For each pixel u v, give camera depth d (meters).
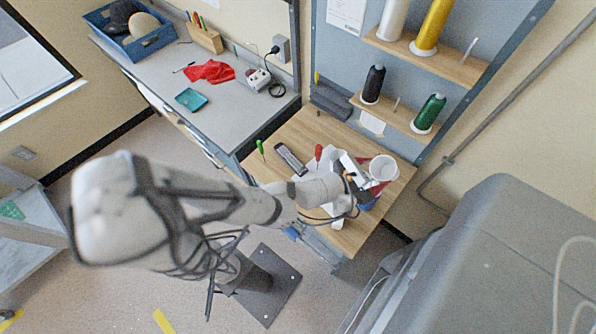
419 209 1.311
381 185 0.680
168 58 1.471
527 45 0.558
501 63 0.577
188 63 1.440
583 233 0.469
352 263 1.646
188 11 1.553
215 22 1.421
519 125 0.686
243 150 1.260
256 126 1.184
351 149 1.084
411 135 0.785
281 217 0.488
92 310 1.569
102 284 1.644
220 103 1.269
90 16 1.568
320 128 1.149
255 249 1.704
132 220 0.223
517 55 0.583
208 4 1.341
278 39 1.083
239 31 1.315
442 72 0.581
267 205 0.449
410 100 0.822
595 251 0.452
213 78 1.337
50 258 1.567
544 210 0.494
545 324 0.401
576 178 0.680
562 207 0.495
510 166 0.788
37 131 1.773
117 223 0.218
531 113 0.646
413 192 1.243
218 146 1.134
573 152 0.641
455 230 0.531
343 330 1.290
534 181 0.768
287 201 0.520
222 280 0.806
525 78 0.592
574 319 0.321
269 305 1.532
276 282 1.595
